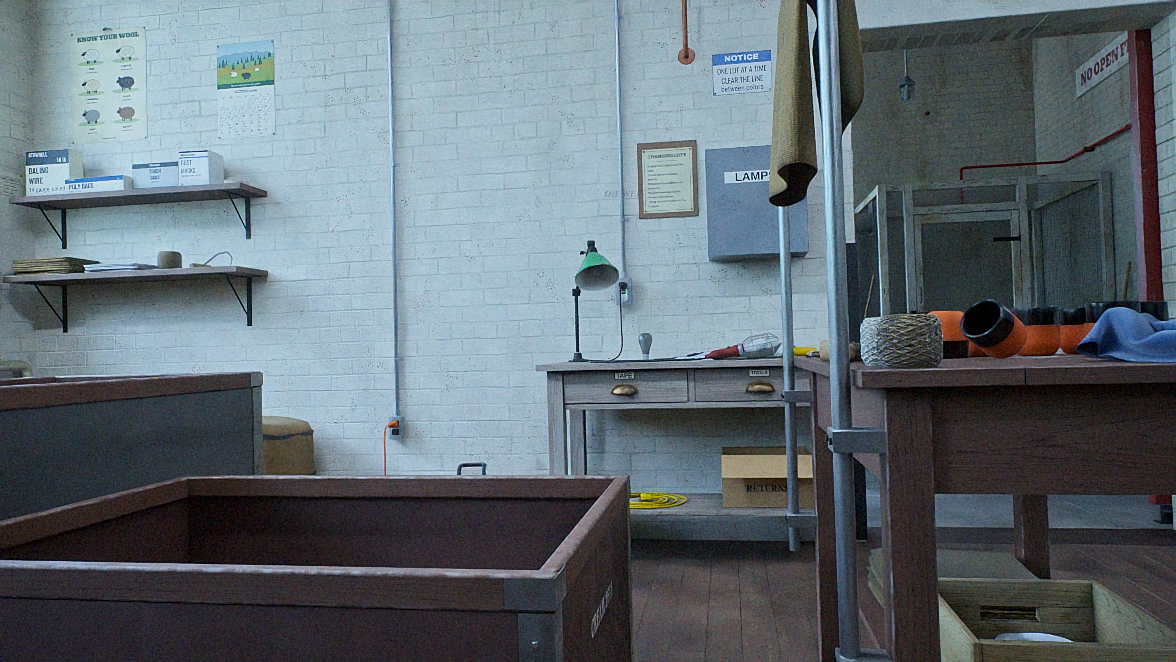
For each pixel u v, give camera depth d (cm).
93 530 155.6
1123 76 687.8
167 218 399.4
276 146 390.4
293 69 389.7
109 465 174.1
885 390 113.1
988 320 151.1
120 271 373.9
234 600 101.2
